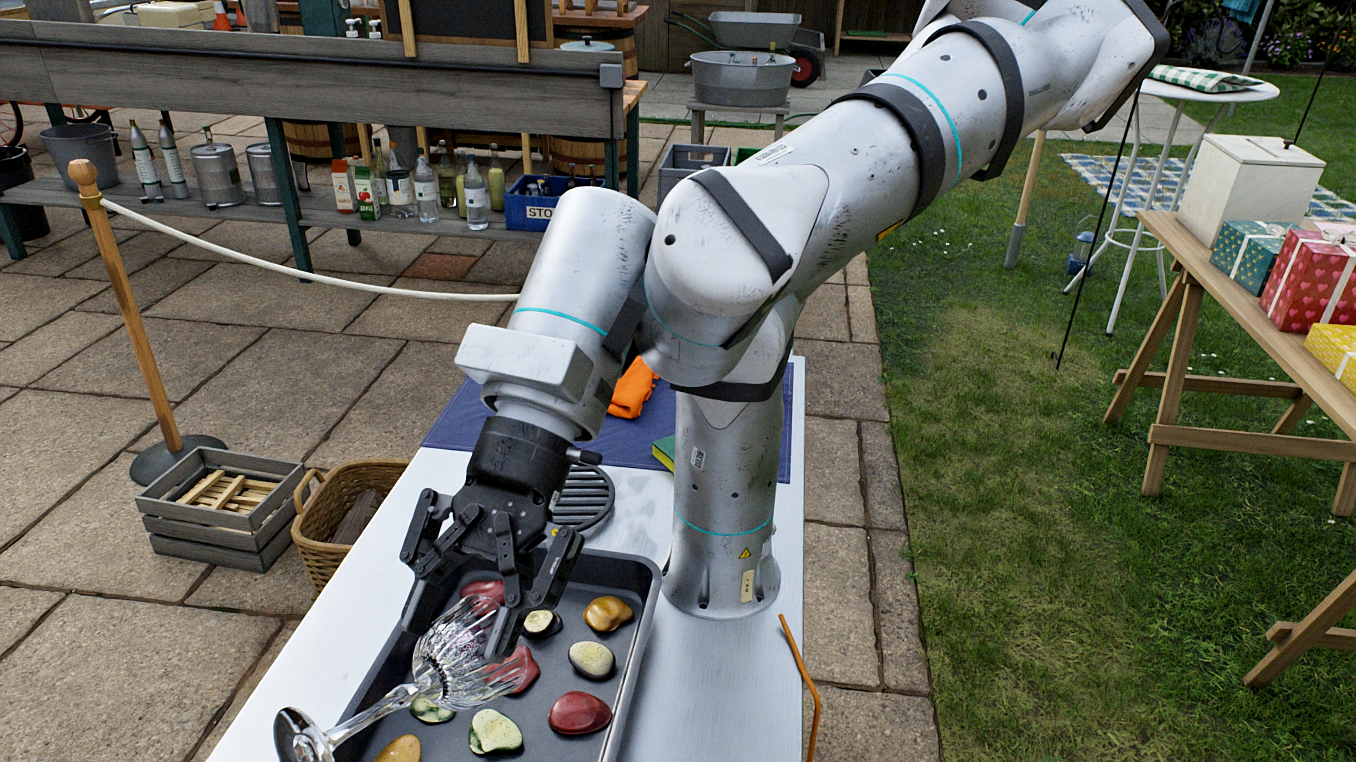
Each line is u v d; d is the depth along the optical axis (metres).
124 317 2.494
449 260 4.249
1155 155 6.135
